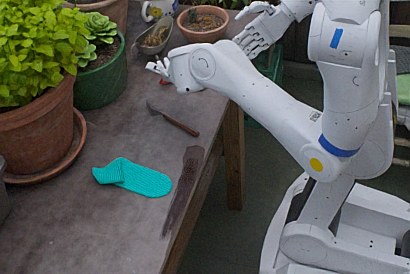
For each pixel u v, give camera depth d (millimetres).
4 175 1315
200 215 2161
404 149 2320
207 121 1410
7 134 1150
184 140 1368
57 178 1308
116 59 1412
